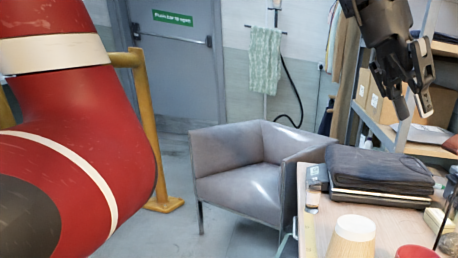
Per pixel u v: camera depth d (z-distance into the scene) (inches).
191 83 148.80
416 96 18.94
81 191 11.73
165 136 154.73
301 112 146.96
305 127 159.18
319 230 29.87
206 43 141.03
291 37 137.43
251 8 130.09
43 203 10.50
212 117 158.13
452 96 61.74
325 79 148.31
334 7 102.32
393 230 32.20
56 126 12.81
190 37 139.07
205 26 137.63
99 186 12.59
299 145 87.23
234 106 149.56
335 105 94.53
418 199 36.13
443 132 55.17
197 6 133.53
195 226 91.97
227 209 80.25
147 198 17.04
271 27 134.52
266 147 90.61
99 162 13.01
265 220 76.08
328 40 104.86
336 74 90.56
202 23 136.92
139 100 81.62
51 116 13.43
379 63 19.64
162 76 145.73
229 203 78.13
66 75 13.58
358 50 81.27
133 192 14.91
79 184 11.73
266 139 90.48
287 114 154.64
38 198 10.41
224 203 78.89
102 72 14.64
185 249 82.12
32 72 13.46
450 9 53.39
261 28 123.15
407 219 34.92
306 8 132.50
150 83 146.63
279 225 75.37
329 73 107.17
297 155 70.24
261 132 91.07
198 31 138.27
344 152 39.08
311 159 75.66
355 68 90.08
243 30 133.81
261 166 85.52
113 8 123.86
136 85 79.75
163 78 146.22
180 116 155.97
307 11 133.10
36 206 10.33
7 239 9.77
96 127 14.15
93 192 12.23
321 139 87.30
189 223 92.82
